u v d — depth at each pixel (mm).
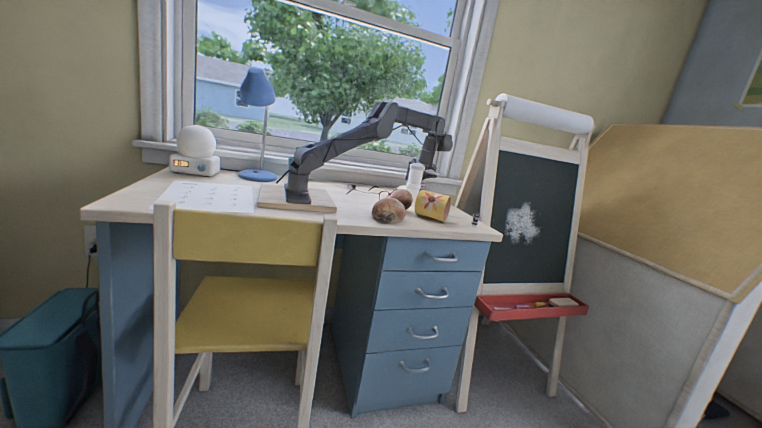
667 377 1015
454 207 1222
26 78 959
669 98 1811
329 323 1522
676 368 995
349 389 1096
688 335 974
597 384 1219
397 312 957
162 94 1070
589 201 1416
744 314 912
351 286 1195
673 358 1004
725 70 1605
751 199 1015
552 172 1207
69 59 975
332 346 1370
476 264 999
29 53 946
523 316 1081
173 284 634
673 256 1048
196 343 708
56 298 948
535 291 1219
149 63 1026
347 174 1337
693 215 1092
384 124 981
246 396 1063
